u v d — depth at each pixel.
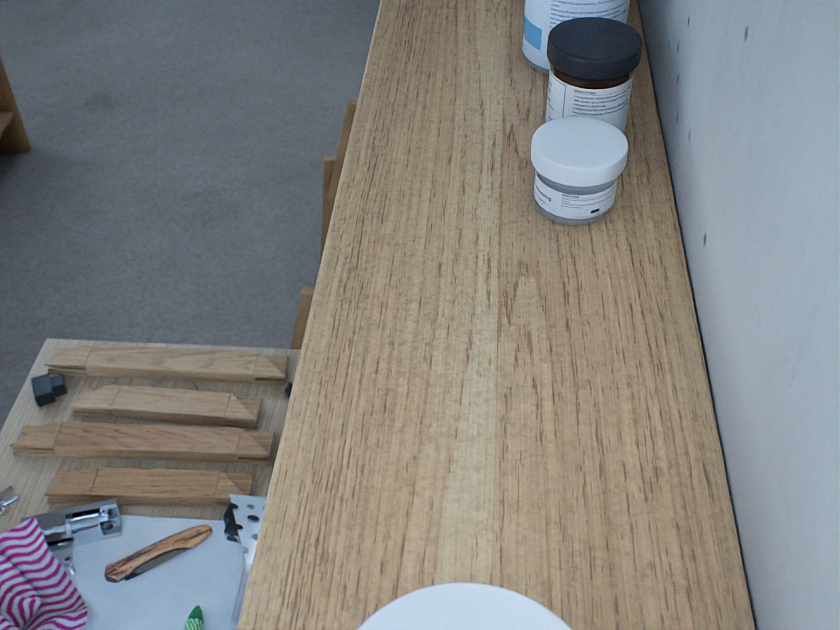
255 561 0.404
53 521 1.054
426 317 0.508
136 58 3.679
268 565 0.402
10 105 3.105
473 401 0.466
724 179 0.465
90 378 1.251
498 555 0.404
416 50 0.712
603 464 0.438
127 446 1.145
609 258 0.540
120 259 2.829
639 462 0.438
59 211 2.998
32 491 1.123
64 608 1.008
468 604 0.310
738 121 0.443
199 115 3.384
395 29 0.736
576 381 0.474
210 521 1.087
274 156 3.197
